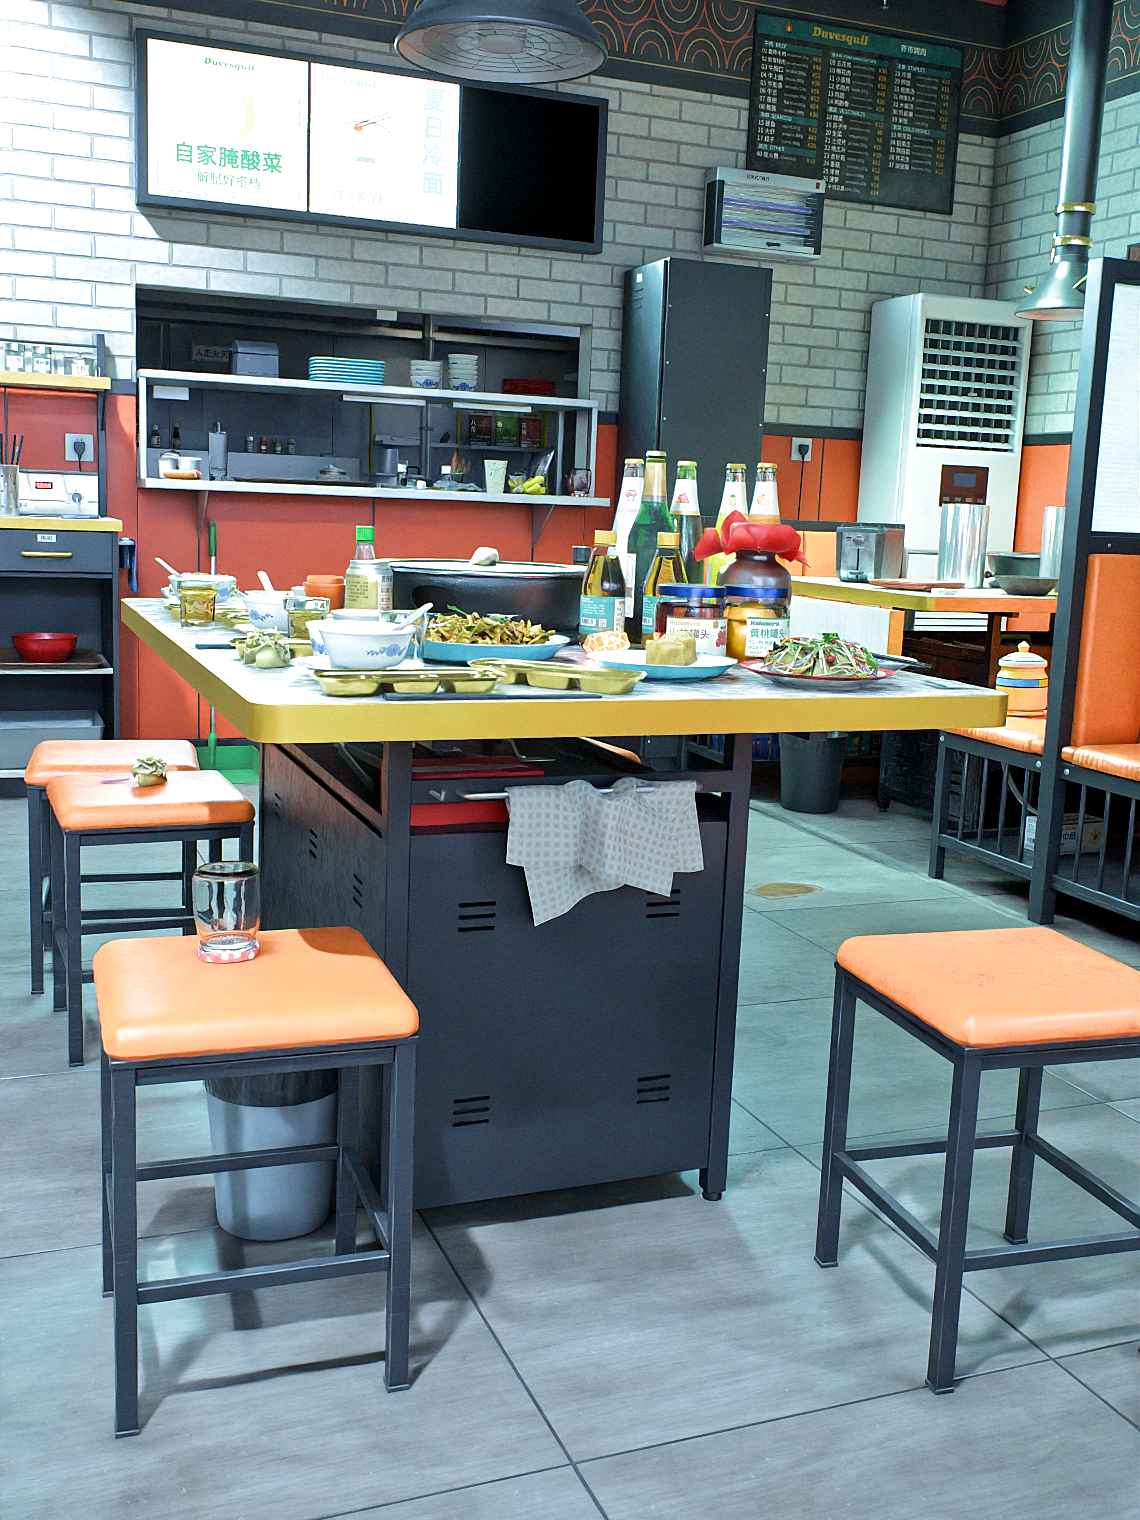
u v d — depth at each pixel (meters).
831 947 3.325
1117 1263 1.954
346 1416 1.563
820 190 5.536
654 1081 2.017
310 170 4.877
